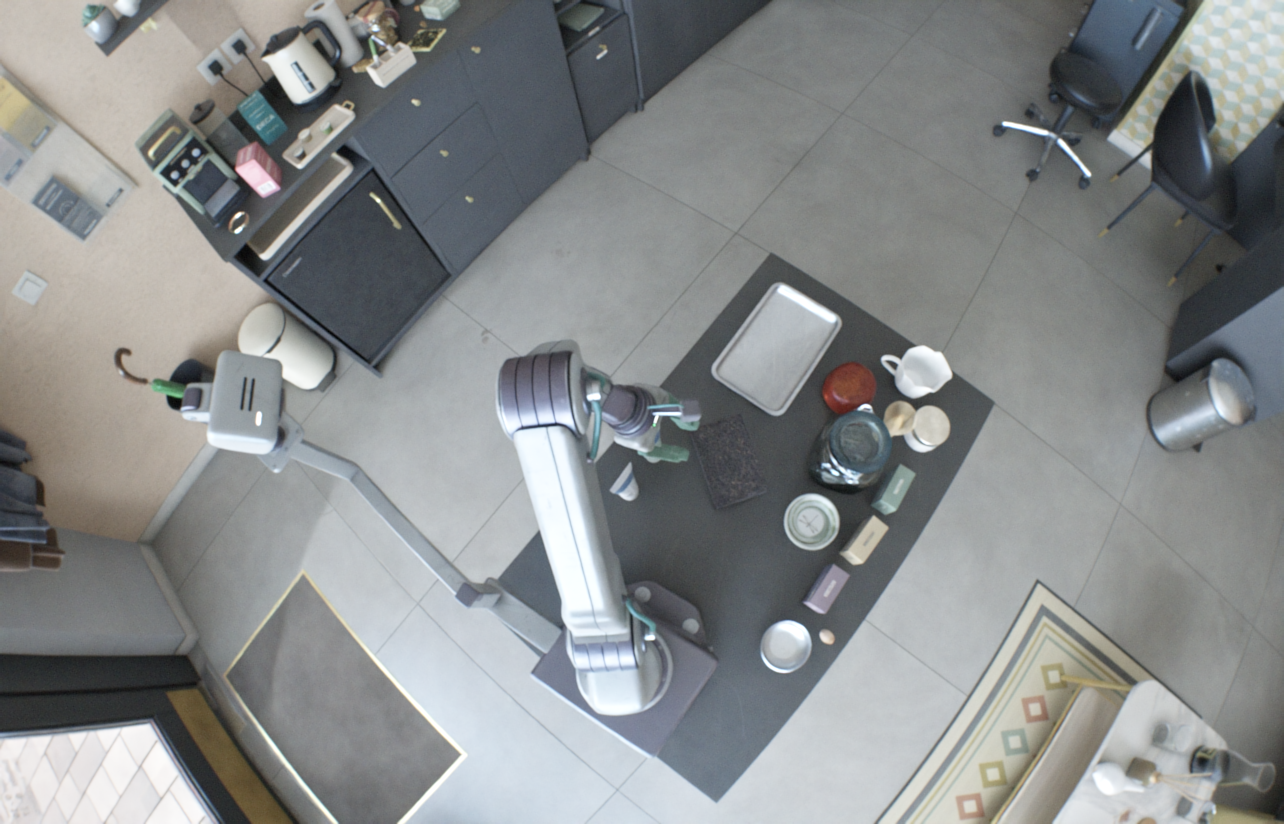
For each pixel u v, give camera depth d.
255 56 1.293
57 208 1.029
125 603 1.559
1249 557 1.327
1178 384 1.442
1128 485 1.526
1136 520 1.481
